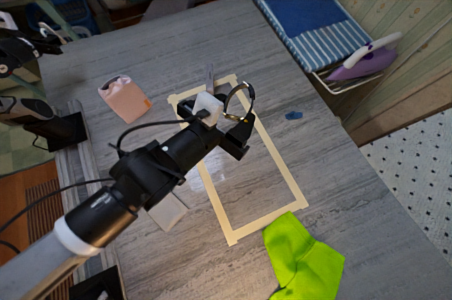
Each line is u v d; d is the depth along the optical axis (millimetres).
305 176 635
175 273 543
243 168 644
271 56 803
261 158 656
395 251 564
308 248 545
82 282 507
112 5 1794
